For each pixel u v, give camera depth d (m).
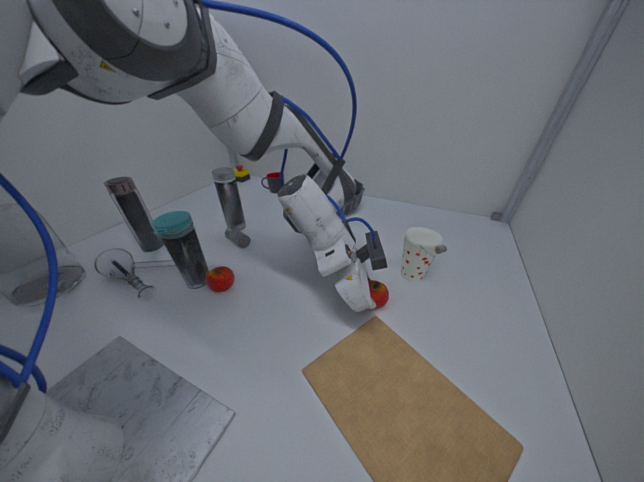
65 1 0.169
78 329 0.523
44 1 0.181
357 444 0.350
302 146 0.426
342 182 0.506
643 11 0.481
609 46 0.563
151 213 0.982
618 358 0.341
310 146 0.431
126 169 0.888
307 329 0.517
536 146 0.749
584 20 0.592
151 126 0.929
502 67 0.697
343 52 0.849
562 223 0.558
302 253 0.744
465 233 0.830
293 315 0.548
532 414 0.382
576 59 0.630
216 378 0.434
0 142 0.618
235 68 0.306
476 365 0.448
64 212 0.763
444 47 0.728
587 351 0.396
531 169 0.775
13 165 0.647
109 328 0.524
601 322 0.384
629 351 0.328
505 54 0.680
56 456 0.264
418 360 0.452
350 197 0.530
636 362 0.316
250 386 0.422
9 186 0.233
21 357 0.243
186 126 1.055
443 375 0.430
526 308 0.558
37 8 0.189
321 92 0.954
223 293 0.607
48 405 0.271
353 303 0.451
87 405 0.389
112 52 0.192
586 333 0.407
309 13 0.832
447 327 0.517
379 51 0.803
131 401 0.393
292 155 1.169
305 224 0.441
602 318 0.384
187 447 0.343
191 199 1.094
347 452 0.346
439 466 0.329
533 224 0.696
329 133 1.029
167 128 0.985
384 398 0.400
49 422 0.264
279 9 0.865
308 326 0.523
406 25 0.739
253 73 0.334
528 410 0.387
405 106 0.854
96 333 0.514
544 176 0.708
